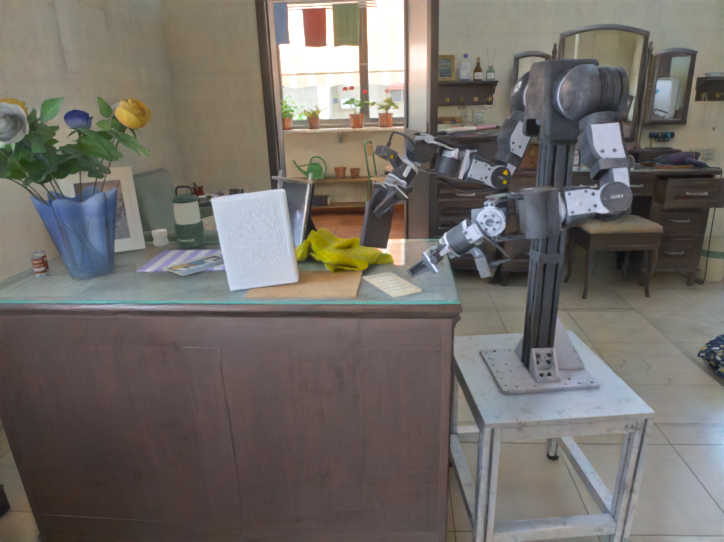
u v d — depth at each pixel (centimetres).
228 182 361.1
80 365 109.3
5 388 113.1
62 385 111.5
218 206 100.8
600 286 321.4
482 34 316.8
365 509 117.2
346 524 119.2
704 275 325.3
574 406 114.6
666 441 172.3
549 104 102.7
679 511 142.1
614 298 301.0
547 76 102.1
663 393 201.0
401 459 111.6
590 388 121.5
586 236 293.5
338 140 553.3
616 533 123.1
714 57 311.0
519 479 157.4
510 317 278.7
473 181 123.1
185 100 343.7
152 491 120.2
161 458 116.5
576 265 362.5
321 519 119.3
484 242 321.1
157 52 321.1
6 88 196.9
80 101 243.9
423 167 278.7
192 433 113.3
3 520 145.4
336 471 114.0
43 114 92.5
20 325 106.9
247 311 101.7
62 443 117.3
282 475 115.5
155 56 318.6
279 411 109.5
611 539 125.1
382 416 108.1
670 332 254.2
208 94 341.3
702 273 325.9
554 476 158.2
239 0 319.9
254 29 325.3
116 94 275.1
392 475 113.3
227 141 351.2
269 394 108.2
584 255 360.6
